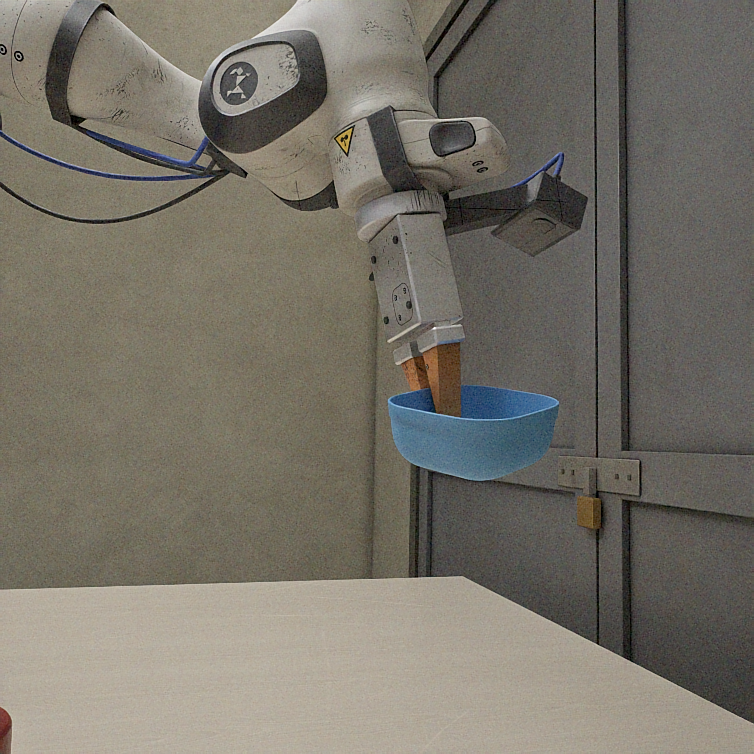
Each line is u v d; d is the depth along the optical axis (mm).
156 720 651
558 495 1241
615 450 1063
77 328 2266
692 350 935
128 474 2273
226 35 2467
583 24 1202
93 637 910
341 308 2501
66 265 2272
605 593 1071
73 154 2303
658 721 674
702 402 913
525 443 447
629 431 1056
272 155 556
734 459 838
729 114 890
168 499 2299
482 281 1593
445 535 1739
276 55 526
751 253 845
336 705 697
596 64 1159
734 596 847
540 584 1288
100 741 604
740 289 860
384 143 508
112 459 2263
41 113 2287
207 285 2384
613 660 860
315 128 545
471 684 765
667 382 980
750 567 826
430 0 2116
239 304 2407
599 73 1149
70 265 2275
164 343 2333
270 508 2382
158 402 2314
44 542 2193
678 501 927
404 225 514
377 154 510
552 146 1316
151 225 2351
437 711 687
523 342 1392
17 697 700
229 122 538
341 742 612
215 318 2383
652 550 994
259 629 965
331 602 1132
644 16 1066
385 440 2363
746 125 862
